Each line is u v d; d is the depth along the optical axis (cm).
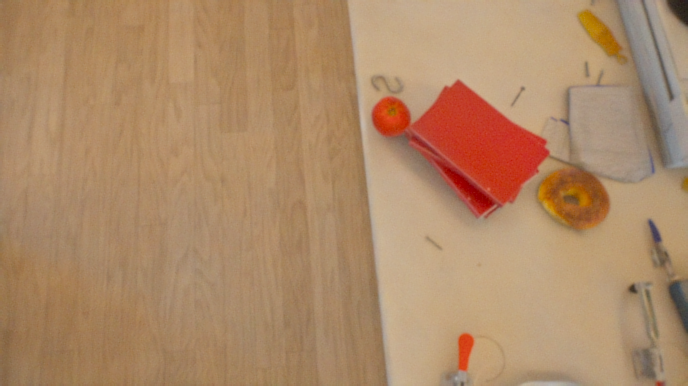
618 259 85.1
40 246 162.3
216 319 156.2
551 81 94.5
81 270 160.2
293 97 177.7
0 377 151.2
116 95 177.5
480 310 82.6
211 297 158.1
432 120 83.1
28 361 152.5
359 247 162.8
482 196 82.9
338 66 181.3
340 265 161.2
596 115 90.7
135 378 151.3
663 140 89.3
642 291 79.7
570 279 84.1
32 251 161.8
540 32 97.4
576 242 85.9
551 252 85.4
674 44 86.8
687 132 82.6
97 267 160.5
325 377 151.7
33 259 161.1
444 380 79.2
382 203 87.6
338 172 170.0
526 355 80.7
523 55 96.0
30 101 176.6
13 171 169.3
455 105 84.0
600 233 86.4
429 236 86.0
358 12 98.5
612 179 89.1
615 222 86.9
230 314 156.7
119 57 181.7
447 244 85.7
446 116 83.4
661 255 84.0
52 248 162.1
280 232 164.1
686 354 80.9
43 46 182.7
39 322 155.7
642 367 80.0
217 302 157.7
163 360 152.8
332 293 158.7
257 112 176.0
